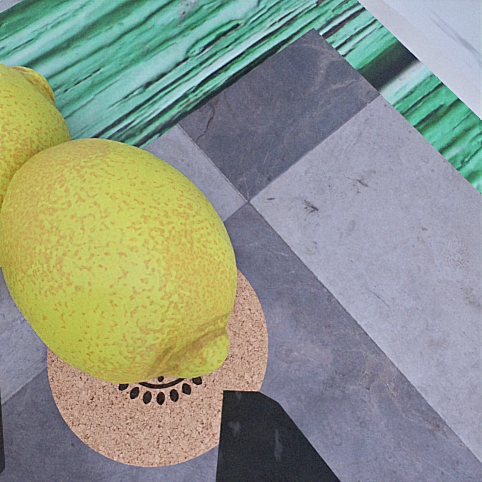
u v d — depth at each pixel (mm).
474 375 165
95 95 181
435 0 191
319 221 175
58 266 84
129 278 83
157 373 99
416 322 168
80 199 87
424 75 203
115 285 83
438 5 192
